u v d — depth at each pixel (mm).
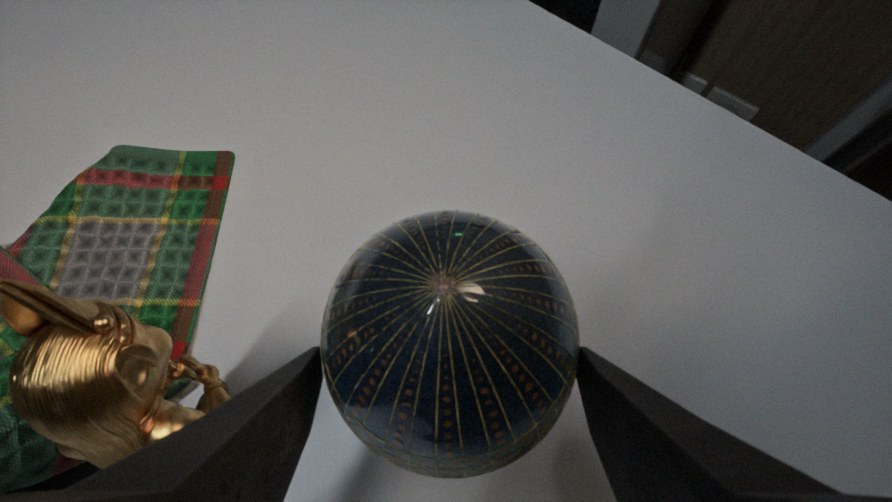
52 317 106
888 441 189
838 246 222
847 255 220
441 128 257
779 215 230
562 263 224
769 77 727
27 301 102
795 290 215
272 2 300
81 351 112
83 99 275
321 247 232
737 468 72
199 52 286
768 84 737
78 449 125
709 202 234
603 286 219
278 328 217
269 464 95
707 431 82
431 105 264
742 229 227
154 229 236
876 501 55
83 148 262
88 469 197
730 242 225
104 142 263
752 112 783
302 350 213
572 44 277
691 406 197
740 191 235
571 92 263
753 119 799
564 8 828
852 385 198
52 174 256
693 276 219
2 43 296
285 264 230
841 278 216
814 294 214
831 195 233
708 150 245
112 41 292
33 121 270
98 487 68
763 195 234
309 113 265
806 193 234
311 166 251
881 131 518
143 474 71
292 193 245
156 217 239
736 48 726
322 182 247
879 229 225
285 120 264
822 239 224
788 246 223
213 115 267
